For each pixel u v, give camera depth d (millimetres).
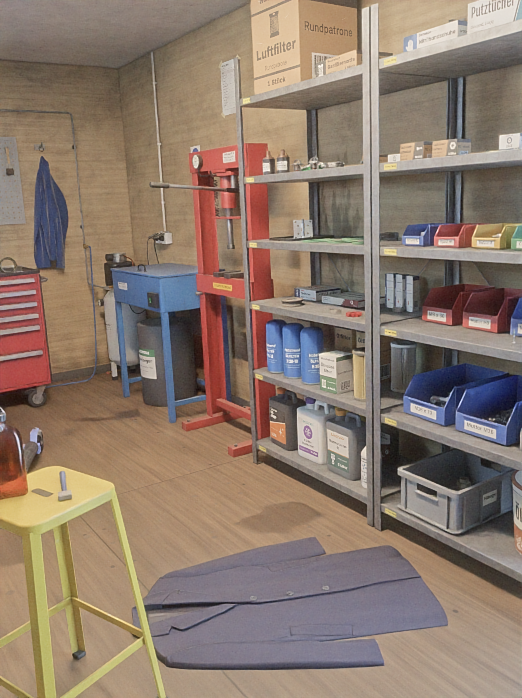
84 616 2219
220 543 2655
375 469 2657
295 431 3260
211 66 4052
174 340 4402
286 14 2766
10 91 4764
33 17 3717
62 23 3862
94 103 5110
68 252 5176
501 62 2295
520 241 2025
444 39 2166
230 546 2629
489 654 1950
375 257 2469
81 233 5210
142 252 5332
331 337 3492
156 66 4643
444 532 2423
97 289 5353
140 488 3208
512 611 2144
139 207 5246
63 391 4984
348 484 2865
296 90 2705
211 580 2357
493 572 2368
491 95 2477
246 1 3598
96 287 5346
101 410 4473
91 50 4553
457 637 2031
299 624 2098
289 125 3508
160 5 3600
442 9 2598
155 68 4660
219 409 4147
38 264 5044
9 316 4371
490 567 2400
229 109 3955
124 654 1705
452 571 2386
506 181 2481
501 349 2072
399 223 2964
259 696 1826
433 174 2762
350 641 2016
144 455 3630
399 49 2809
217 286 3725
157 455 3622
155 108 4708
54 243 4960
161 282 3956
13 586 2416
